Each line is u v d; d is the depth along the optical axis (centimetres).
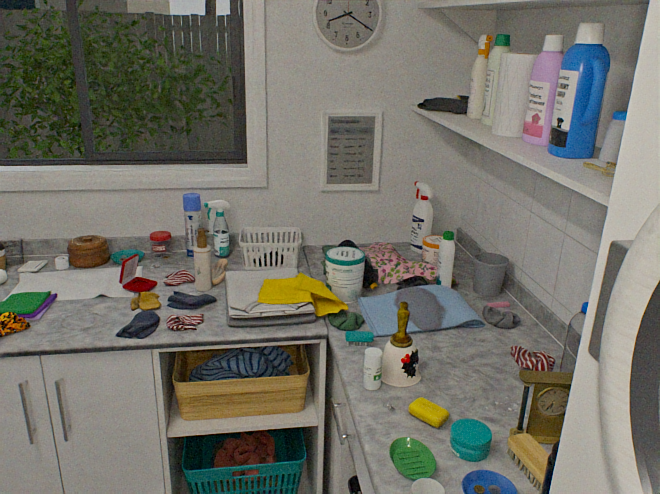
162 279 198.8
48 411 166.1
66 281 191.7
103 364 163.5
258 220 226.4
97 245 205.4
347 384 143.9
